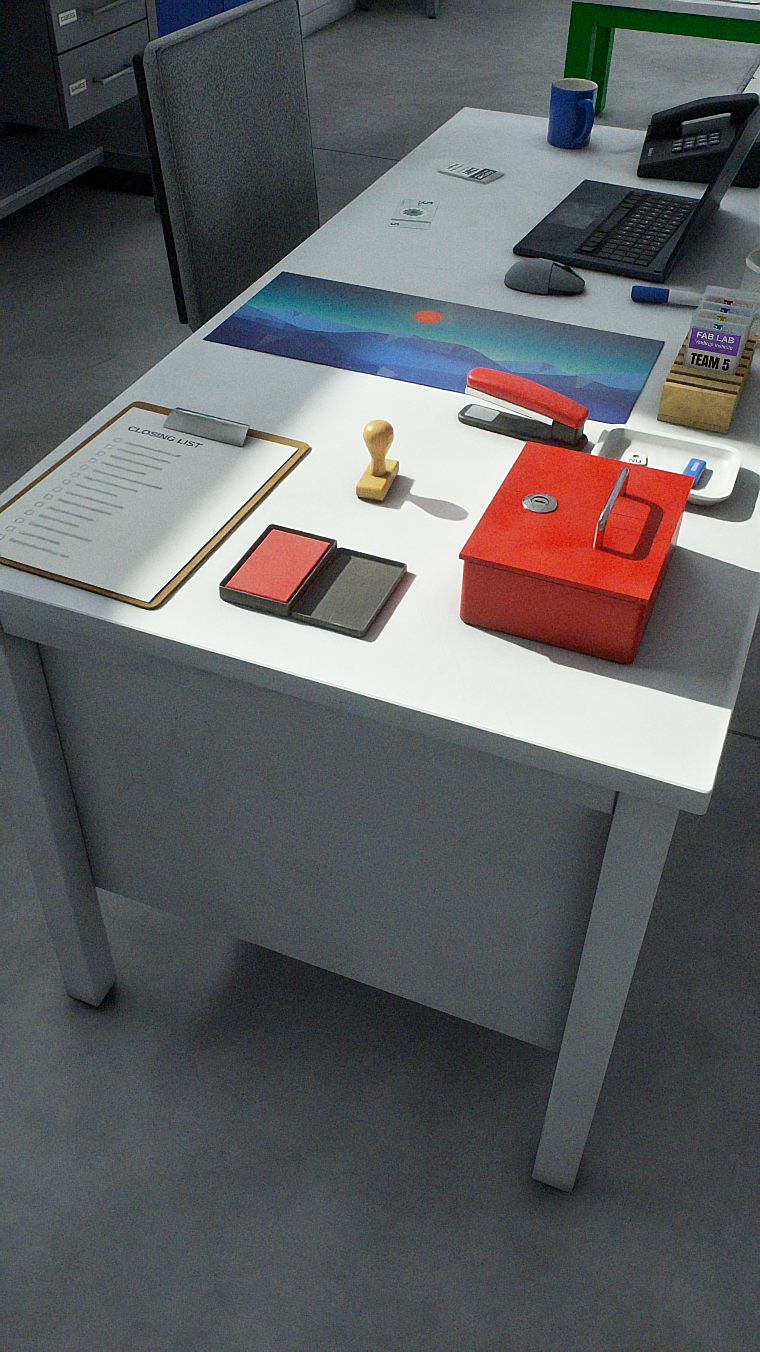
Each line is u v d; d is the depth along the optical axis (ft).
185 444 4.109
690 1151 4.716
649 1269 4.370
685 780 2.945
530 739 3.047
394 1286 4.310
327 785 3.803
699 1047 5.068
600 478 3.542
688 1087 4.926
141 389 4.436
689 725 3.096
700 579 3.585
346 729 3.364
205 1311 4.235
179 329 10.272
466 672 3.242
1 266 11.238
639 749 3.026
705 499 3.824
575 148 6.643
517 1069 4.976
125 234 11.893
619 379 4.548
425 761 3.547
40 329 10.227
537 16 19.229
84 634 3.473
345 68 16.683
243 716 3.746
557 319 4.958
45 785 4.205
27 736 4.008
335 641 3.333
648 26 13.296
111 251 11.556
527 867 3.675
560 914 3.758
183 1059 4.986
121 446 4.092
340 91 15.820
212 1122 4.776
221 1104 4.835
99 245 11.666
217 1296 4.274
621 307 5.059
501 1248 4.418
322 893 4.203
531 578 3.203
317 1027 5.111
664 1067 4.994
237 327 4.839
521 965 4.013
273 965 5.347
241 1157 4.667
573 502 3.439
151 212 12.362
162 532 3.701
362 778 3.712
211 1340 4.163
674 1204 4.554
